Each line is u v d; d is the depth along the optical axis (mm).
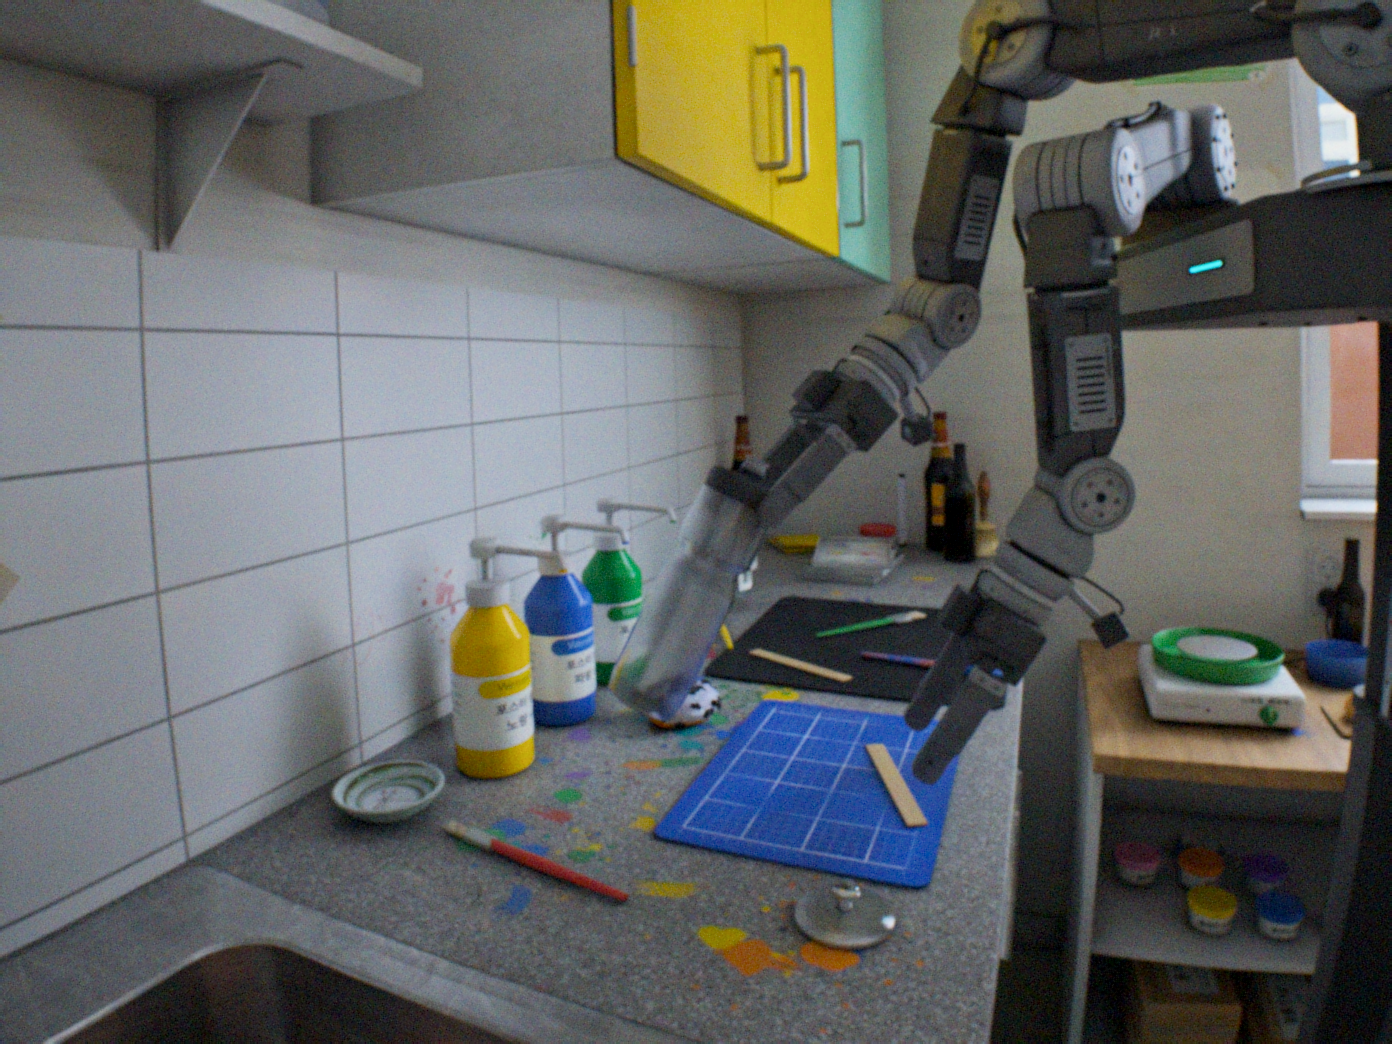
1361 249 482
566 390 1163
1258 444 1472
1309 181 517
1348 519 1396
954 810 679
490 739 758
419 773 742
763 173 917
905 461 1744
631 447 1347
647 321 1408
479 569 977
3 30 462
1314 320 678
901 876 585
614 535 1000
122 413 585
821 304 1802
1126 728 1193
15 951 478
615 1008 466
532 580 1079
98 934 508
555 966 505
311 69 582
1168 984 1208
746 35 870
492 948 523
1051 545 669
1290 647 1457
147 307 604
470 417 966
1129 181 650
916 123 1704
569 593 882
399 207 788
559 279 1169
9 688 500
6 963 459
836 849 626
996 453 1669
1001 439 1664
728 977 491
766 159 928
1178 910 1228
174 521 623
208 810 636
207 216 663
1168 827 1476
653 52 655
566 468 1160
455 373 942
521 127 666
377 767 742
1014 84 699
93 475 563
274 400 714
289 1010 515
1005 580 682
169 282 622
